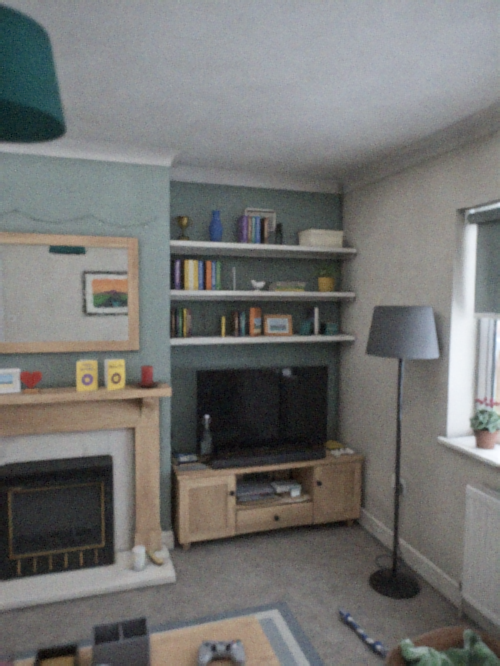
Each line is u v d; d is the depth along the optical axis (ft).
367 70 6.122
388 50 5.624
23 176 8.887
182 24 5.125
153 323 9.782
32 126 4.023
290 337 11.089
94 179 9.255
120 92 6.848
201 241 11.111
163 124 8.106
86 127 8.283
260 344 11.719
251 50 5.651
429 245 8.993
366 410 11.156
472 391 8.709
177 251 10.895
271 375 11.122
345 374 12.064
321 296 12.038
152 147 9.291
